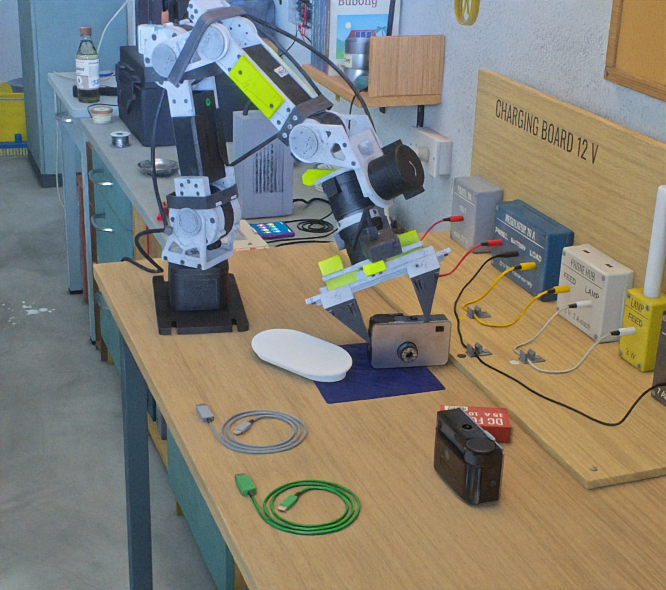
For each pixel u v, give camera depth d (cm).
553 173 180.5
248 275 189.0
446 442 129.9
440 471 131.9
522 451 138.7
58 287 407.7
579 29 176.7
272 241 233.9
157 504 281.6
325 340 166.4
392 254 147.4
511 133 191.4
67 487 287.3
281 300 179.6
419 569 116.0
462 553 118.8
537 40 188.4
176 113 163.1
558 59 183.1
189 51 157.2
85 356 356.8
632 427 142.7
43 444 306.4
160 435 293.8
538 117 182.9
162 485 289.7
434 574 115.3
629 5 162.4
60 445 306.2
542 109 181.5
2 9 577.7
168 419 145.3
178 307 171.6
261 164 243.2
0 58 585.9
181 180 165.5
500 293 182.2
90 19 495.2
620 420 144.2
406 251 155.2
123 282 184.3
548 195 182.6
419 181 152.1
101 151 294.4
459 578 114.8
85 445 306.7
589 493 130.4
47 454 301.7
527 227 180.7
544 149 182.2
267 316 173.7
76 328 375.9
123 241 295.8
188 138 162.8
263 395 149.8
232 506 125.4
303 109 153.9
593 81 174.7
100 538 267.6
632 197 161.6
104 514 276.8
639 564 118.1
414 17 231.0
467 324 170.4
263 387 151.9
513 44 195.8
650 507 128.1
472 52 209.8
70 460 299.3
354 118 157.1
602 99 173.0
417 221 240.1
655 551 120.3
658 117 160.8
